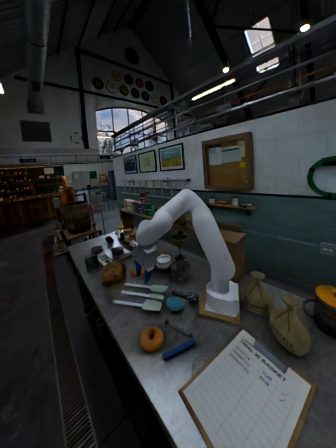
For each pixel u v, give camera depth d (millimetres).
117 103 9683
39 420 859
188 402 374
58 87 7508
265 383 392
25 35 3259
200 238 518
